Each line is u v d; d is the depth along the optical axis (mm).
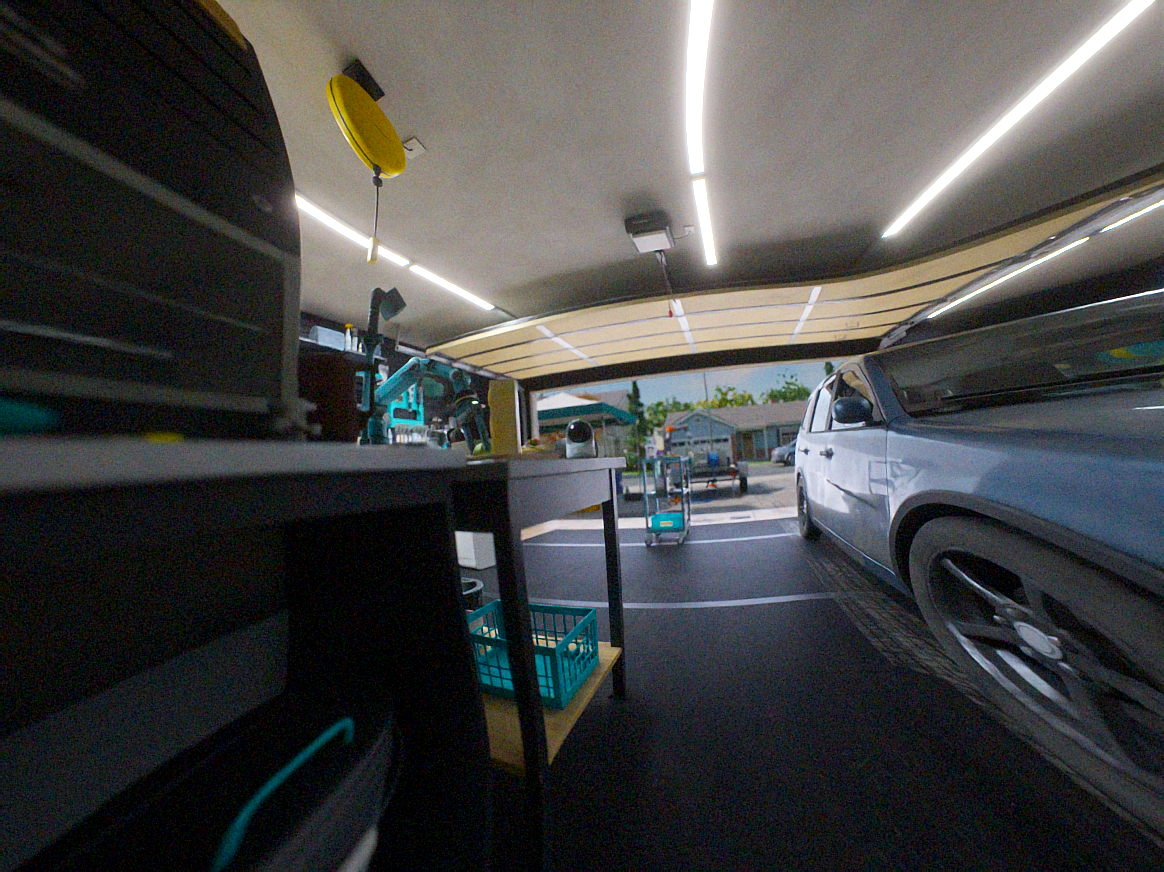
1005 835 833
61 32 422
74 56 421
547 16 1223
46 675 598
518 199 2098
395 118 1474
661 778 834
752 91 1483
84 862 443
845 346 4787
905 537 1255
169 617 655
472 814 580
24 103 392
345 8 1245
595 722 1071
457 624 593
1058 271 3769
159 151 435
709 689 1186
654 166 1843
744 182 1960
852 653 1271
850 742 926
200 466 262
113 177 408
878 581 1902
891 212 2332
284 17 1289
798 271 3091
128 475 241
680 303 3485
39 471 226
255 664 742
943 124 1853
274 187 510
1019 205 2603
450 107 1436
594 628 1130
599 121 1537
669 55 1334
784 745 907
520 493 738
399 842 633
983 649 1071
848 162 1891
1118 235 3355
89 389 365
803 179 1952
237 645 719
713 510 6040
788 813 773
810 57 1439
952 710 1068
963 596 1106
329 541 729
